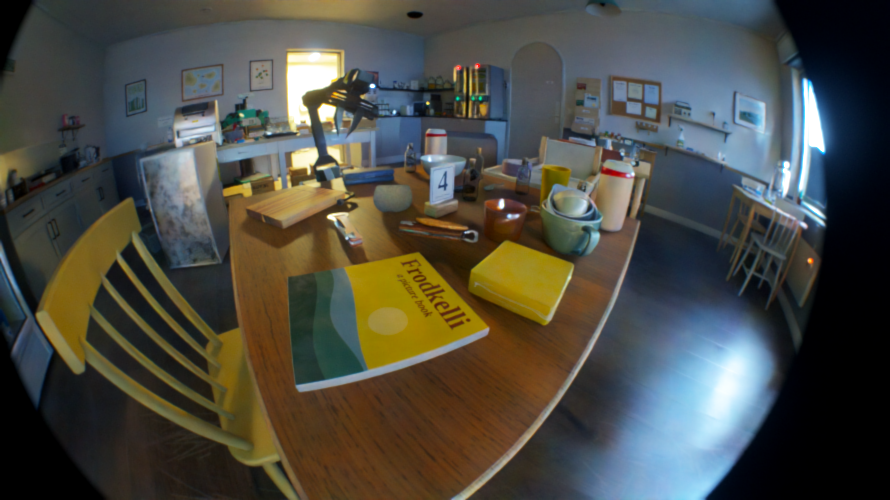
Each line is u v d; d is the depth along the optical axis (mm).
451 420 150
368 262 373
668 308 930
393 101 5077
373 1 3053
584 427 525
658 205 2246
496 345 221
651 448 298
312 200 569
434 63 5000
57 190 692
